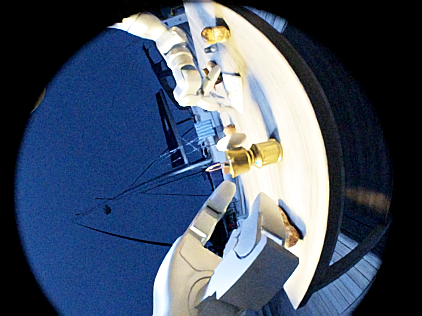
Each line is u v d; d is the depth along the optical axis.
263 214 0.054
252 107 0.215
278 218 0.056
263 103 0.166
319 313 0.461
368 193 0.181
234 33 0.084
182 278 0.053
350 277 0.281
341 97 0.167
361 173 0.211
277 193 0.251
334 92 0.186
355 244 0.321
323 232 0.107
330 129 0.074
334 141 0.077
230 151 0.194
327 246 0.107
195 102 0.244
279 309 1.917
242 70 0.159
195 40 0.260
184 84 0.177
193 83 0.177
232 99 0.296
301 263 0.167
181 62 0.141
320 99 0.067
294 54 0.053
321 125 0.077
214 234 38.754
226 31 0.084
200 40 0.221
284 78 0.084
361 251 0.125
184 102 0.229
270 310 2.961
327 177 0.090
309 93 0.069
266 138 0.219
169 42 0.106
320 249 0.112
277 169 0.219
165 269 0.059
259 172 0.340
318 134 0.083
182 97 0.213
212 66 0.255
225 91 0.331
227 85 0.268
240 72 0.171
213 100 0.272
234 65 0.172
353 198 0.279
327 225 0.101
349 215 0.407
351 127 0.194
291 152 0.151
